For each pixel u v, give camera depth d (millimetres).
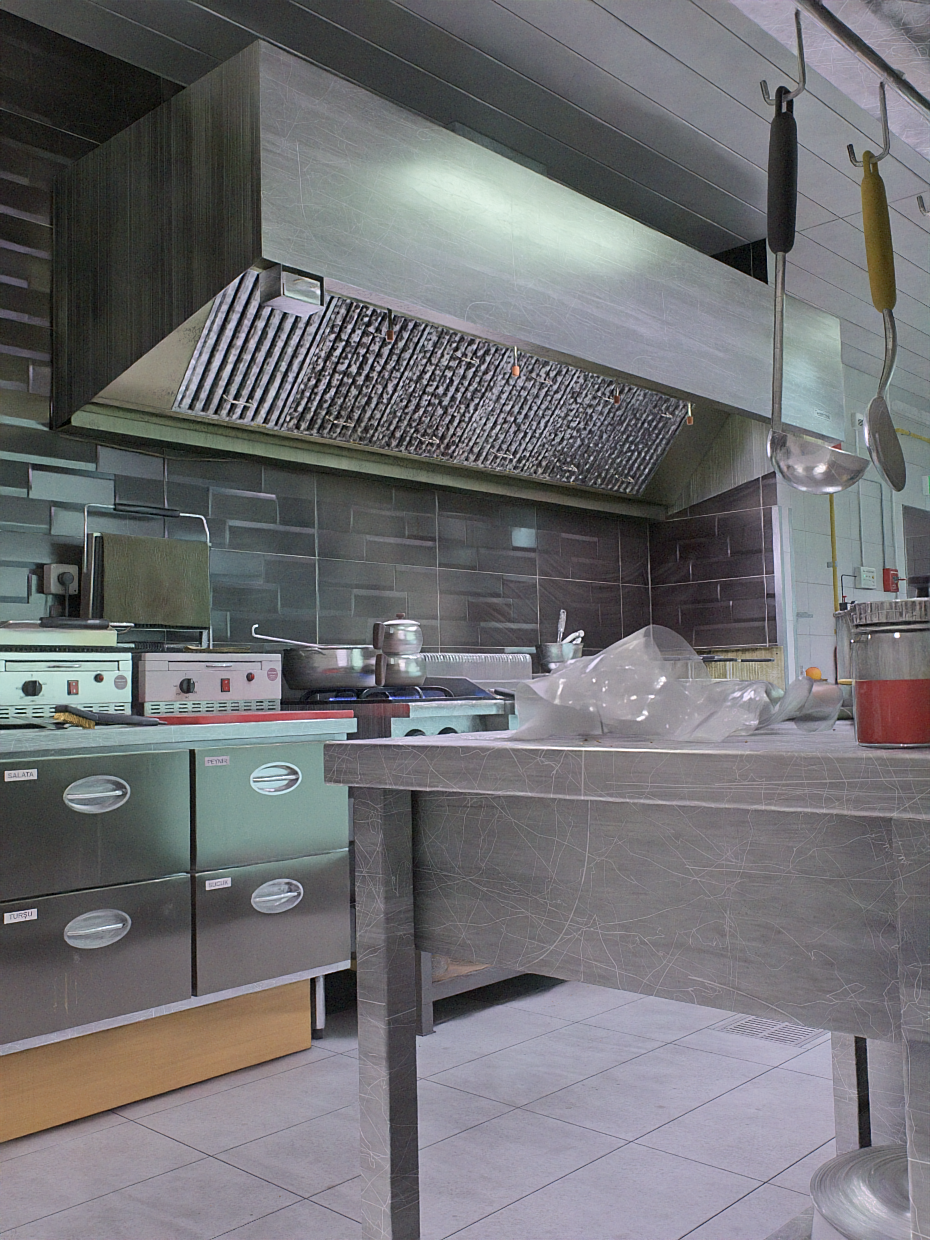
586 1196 2102
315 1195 2134
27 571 3238
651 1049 2945
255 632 3793
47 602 3276
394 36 3478
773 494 5046
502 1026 3179
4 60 3284
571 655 4521
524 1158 2280
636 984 902
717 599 5222
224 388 3529
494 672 4290
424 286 3031
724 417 5187
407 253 2993
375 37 3481
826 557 6838
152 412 3435
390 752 1015
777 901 822
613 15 3405
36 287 3312
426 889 1064
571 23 3433
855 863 783
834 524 6809
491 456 4408
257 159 2670
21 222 3292
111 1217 2064
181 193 2887
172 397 3396
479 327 3197
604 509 5070
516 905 988
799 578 6574
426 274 3040
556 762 887
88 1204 2120
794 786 751
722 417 5177
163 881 2678
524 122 4034
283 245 2694
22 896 2433
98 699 2894
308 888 2984
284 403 3672
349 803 3116
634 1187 2135
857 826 783
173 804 2710
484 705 3414
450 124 4011
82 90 3459
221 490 3731
